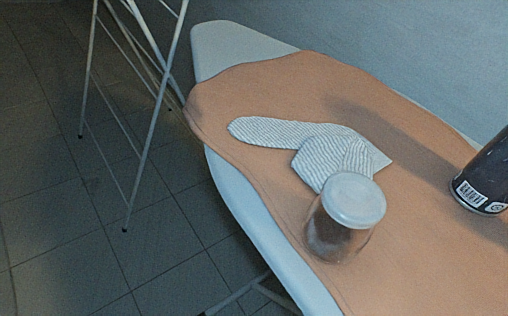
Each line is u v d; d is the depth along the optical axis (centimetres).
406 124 52.2
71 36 219.5
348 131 48.5
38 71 190.1
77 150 154.3
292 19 86.2
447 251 37.1
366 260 35.0
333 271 33.6
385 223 38.5
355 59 74.1
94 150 155.6
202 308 113.8
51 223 128.1
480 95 55.7
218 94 51.4
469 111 58.0
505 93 53.0
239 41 63.8
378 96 56.6
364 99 55.4
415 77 63.9
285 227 36.3
